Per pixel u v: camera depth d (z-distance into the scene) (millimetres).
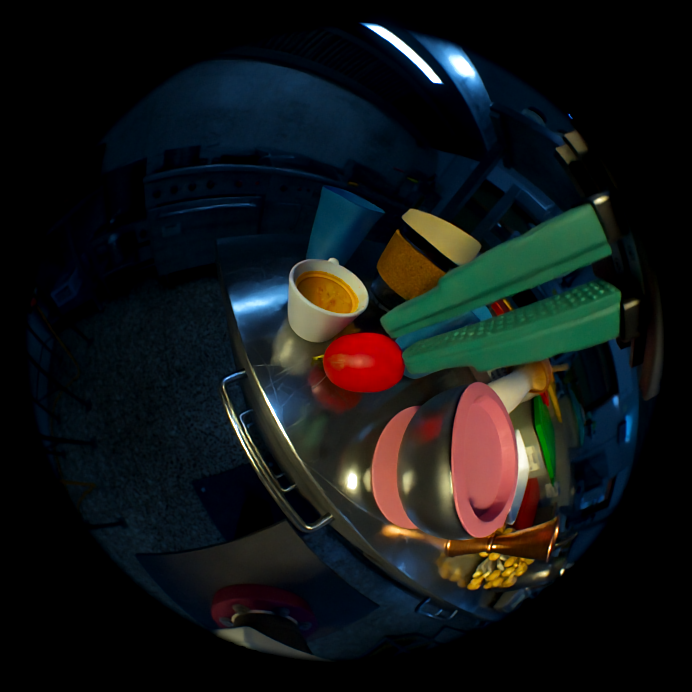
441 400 108
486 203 1817
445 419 89
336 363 121
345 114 812
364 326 199
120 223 423
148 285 837
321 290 146
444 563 71
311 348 156
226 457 662
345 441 124
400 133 1156
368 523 91
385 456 126
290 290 121
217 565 77
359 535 83
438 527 57
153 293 842
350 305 151
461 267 52
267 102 453
